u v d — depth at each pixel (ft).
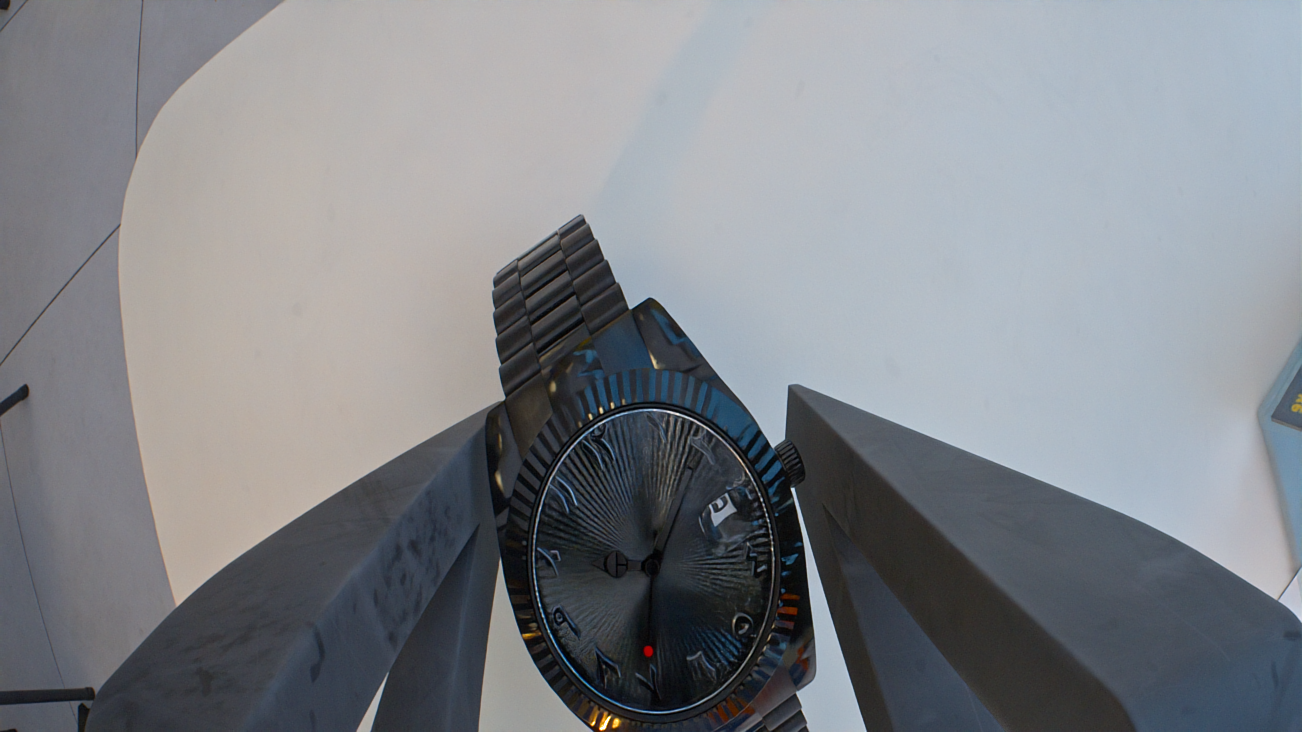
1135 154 0.563
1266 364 0.661
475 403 0.357
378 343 0.322
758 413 0.439
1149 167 0.571
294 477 0.292
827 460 0.283
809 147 0.441
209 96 0.220
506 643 0.371
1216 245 0.615
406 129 0.318
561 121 0.368
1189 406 0.606
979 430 0.509
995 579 0.170
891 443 0.259
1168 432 0.595
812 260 0.448
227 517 0.259
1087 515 0.204
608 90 0.380
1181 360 0.598
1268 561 0.686
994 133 0.500
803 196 0.442
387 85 0.306
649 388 0.252
